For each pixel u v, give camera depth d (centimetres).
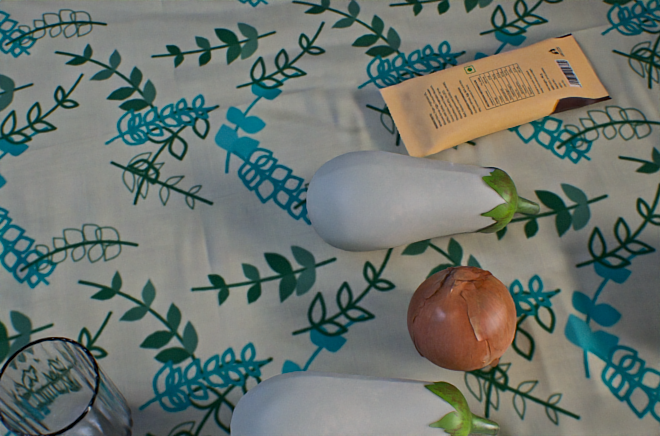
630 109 76.4
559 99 74.6
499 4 83.0
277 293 69.7
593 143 74.9
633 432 63.0
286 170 75.3
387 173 65.8
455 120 73.8
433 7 83.2
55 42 83.6
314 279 70.2
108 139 77.8
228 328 68.5
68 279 71.3
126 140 77.7
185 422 65.1
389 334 67.6
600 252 70.0
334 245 68.2
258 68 80.8
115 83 80.8
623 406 63.9
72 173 76.3
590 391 64.6
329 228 66.6
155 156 76.7
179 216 73.6
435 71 79.5
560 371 65.4
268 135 77.1
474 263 70.1
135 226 73.4
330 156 75.7
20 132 78.7
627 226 70.9
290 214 73.2
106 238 73.0
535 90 74.8
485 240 71.0
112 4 85.6
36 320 69.7
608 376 65.0
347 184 65.6
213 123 78.1
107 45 83.1
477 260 70.2
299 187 74.4
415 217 66.2
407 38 81.6
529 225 71.5
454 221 67.2
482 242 70.9
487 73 75.9
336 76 79.9
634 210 71.6
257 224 72.9
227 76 80.5
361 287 69.6
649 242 70.1
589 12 81.9
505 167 74.2
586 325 67.1
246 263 71.2
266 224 72.8
